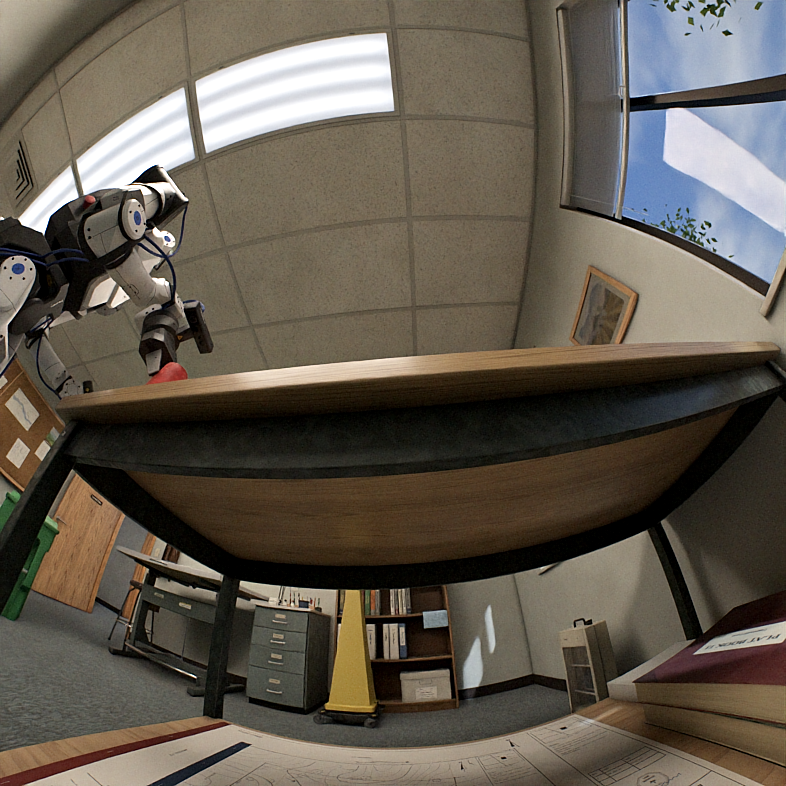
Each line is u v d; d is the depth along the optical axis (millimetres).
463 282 1773
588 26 370
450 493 427
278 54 783
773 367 240
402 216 1493
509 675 1403
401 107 1069
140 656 1050
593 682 528
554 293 1414
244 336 1982
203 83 808
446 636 1764
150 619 1688
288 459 251
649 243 668
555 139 984
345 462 245
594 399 272
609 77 470
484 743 276
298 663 1282
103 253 305
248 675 1161
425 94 1017
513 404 281
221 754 173
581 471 418
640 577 705
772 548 202
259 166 1237
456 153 1243
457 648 1681
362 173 1321
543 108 950
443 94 1012
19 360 1435
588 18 340
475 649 1649
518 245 1594
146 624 1628
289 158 1230
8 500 654
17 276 207
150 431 291
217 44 651
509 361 274
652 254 669
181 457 257
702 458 471
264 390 276
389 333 2021
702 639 193
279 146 1176
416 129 1157
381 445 257
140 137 918
